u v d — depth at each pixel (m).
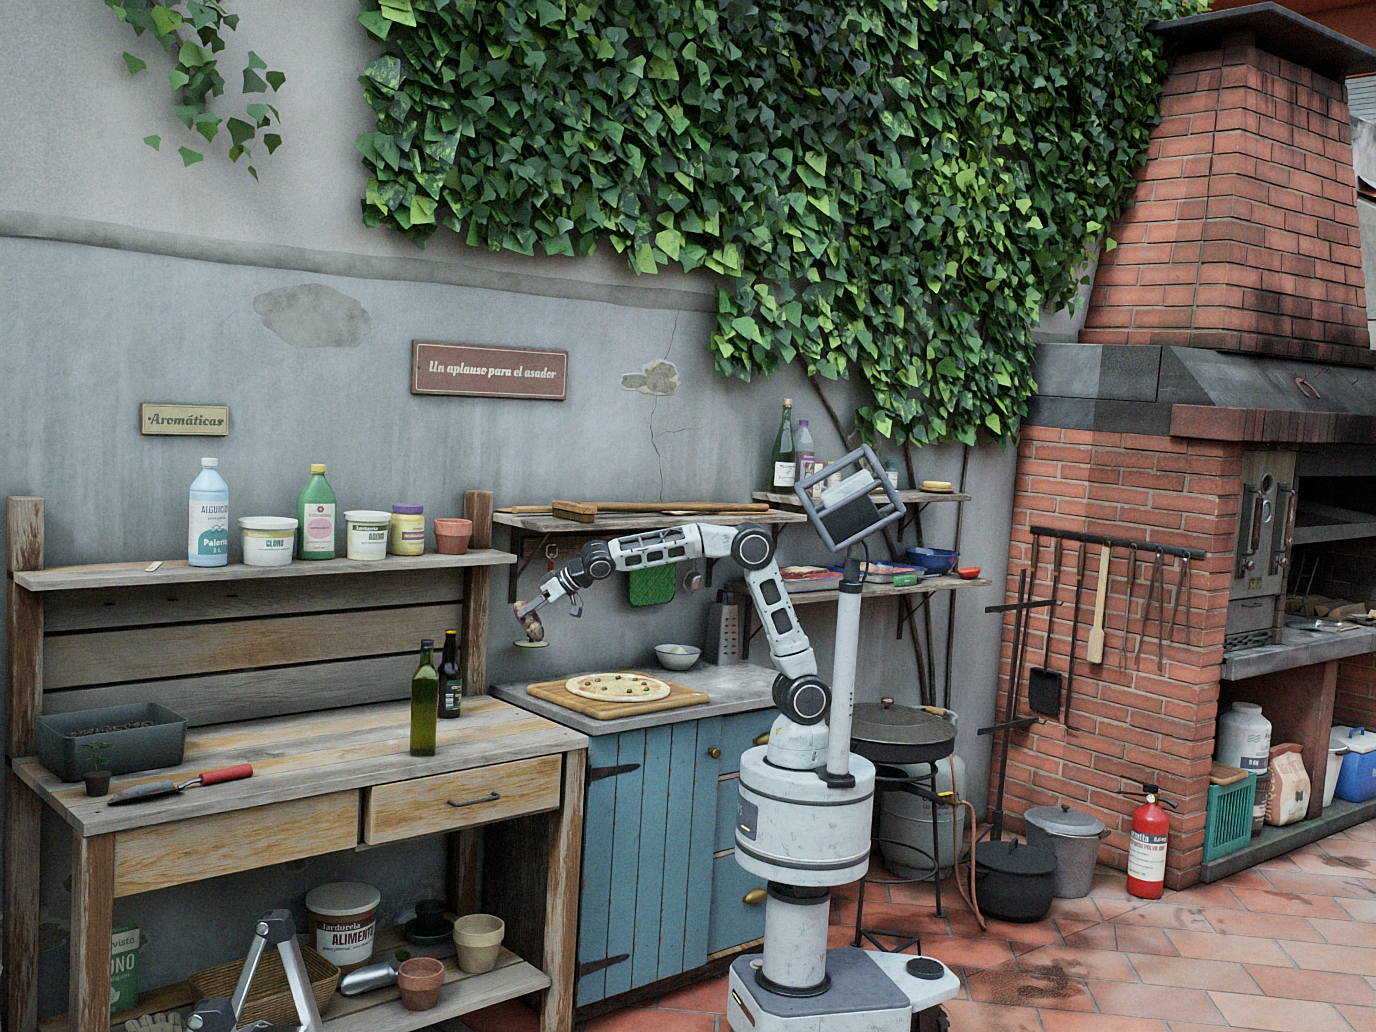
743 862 3.293
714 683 3.943
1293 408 5.101
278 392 3.269
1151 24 5.352
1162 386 4.856
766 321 4.217
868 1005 3.295
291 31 3.181
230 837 2.759
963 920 4.466
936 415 4.885
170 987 3.227
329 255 3.304
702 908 3.778
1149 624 4.909
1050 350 5.207
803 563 4.583
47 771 2.835
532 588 3.842
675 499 4.161
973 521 5.191
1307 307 5.533
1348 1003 4.045
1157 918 4.595
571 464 3.879
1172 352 4.824
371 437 3.448
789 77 4.142
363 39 3.300
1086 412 5.083
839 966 3.502
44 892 3.057
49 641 2.966
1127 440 4.953
